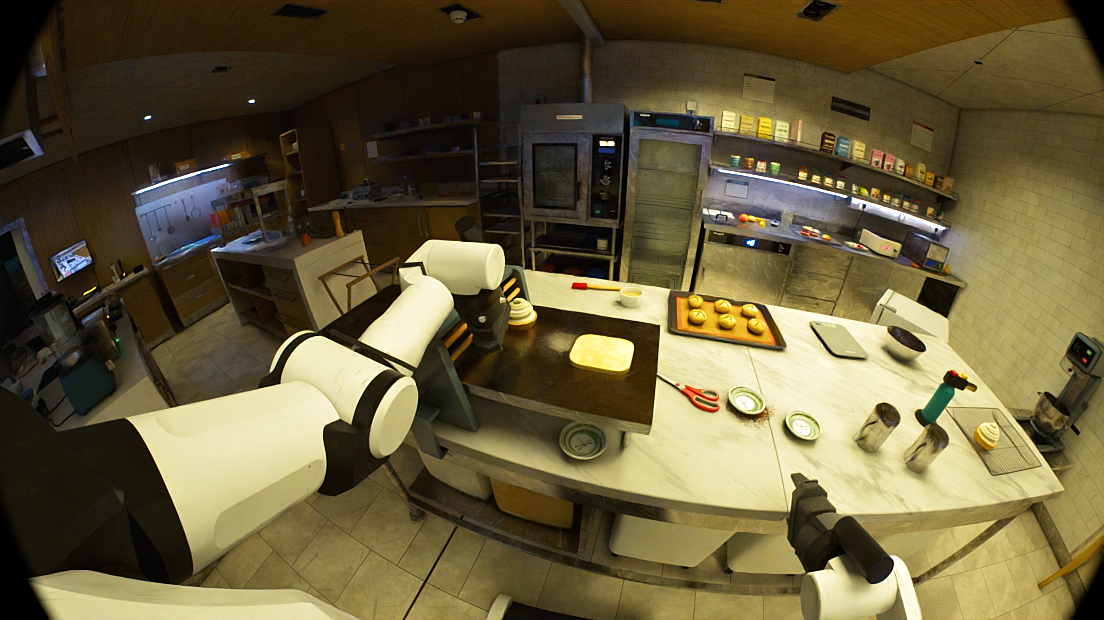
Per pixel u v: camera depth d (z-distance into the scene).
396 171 3.629
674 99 2.427
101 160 1.119
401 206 3.121
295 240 1.970
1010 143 0.831
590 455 0.567
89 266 1.242
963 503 0.303
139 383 0.532
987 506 0.267
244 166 3.161
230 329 2.468
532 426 0.645
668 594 0.917
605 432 0.631
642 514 0.609
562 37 2.278
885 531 0.441
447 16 1.648
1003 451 0.345
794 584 0.842
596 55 2.413
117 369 0.547
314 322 1.795
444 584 0.945
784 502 0.448
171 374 1.722
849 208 2.301
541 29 2.074
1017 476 0.265
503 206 3.208
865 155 2.010
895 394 0.638
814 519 0.301
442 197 3.130
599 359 0.635
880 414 0.474
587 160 2.274
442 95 2.984
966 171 1.410
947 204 1.733
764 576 0.907
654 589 0.942
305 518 1.068
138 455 0.057
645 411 0.526
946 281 1.624
